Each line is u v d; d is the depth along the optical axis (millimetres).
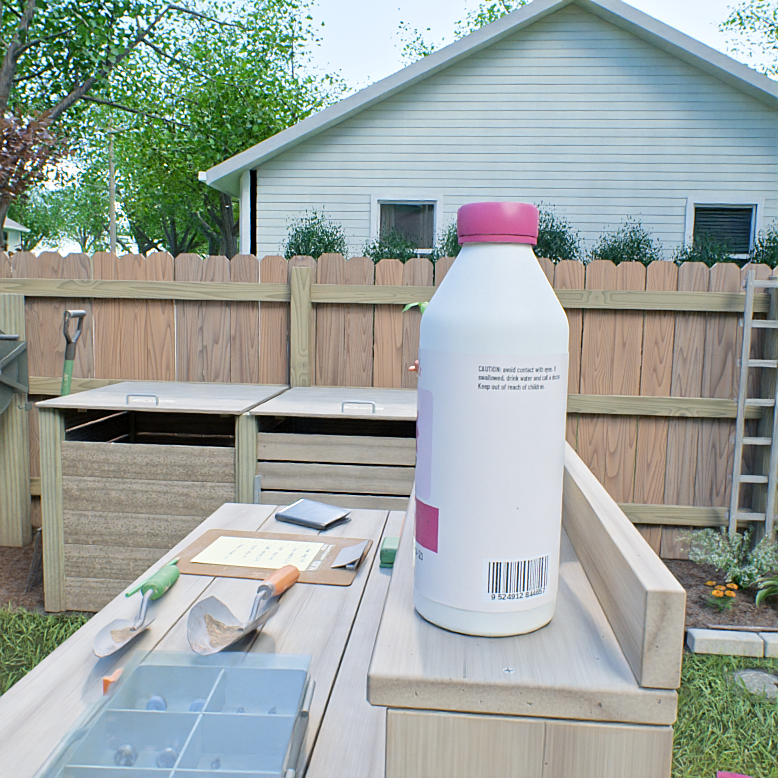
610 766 362
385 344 3754
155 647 956
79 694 830
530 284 398
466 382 392
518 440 392
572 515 568
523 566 402
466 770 369
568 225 9543
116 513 2990
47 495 2981
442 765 370
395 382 3770
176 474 2949
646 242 9357
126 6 19815
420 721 368
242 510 1567
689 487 3697
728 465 3670
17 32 17397
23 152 7199
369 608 1081
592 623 429
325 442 2882
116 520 2993
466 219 409
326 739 756
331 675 885
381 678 367
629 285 3617
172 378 3871
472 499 397
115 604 1075
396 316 3733
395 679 366
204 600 972
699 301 3558
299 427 3639
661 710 356
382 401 3180
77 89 19968
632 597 375
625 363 3659
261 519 1506
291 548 1322
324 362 3790
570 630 419
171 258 3802
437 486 408
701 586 3298
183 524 2970
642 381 3661
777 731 2280
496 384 388
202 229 46659
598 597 460
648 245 9494
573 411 3668
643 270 3603
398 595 464
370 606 1088
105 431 3433
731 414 3603
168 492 2960
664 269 3594
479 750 367
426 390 413
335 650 949
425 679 366
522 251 406
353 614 1059
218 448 2922
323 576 1194
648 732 359
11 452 3749
